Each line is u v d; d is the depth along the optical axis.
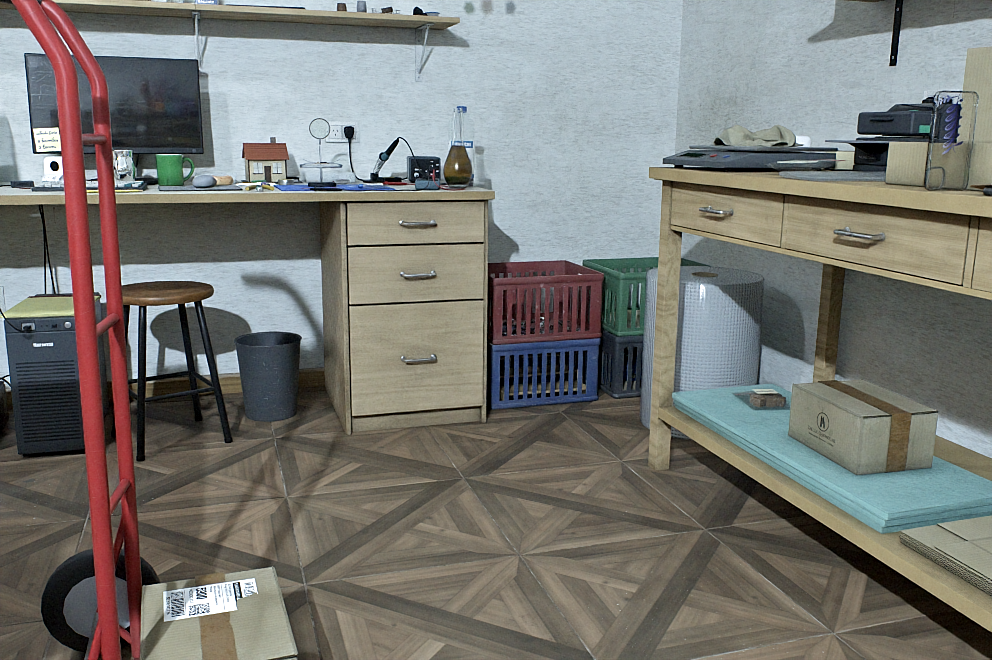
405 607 1.795
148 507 2.252
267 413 2.910
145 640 1.370
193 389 2.875
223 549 2.032
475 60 3.263
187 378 3.174
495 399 3.068
